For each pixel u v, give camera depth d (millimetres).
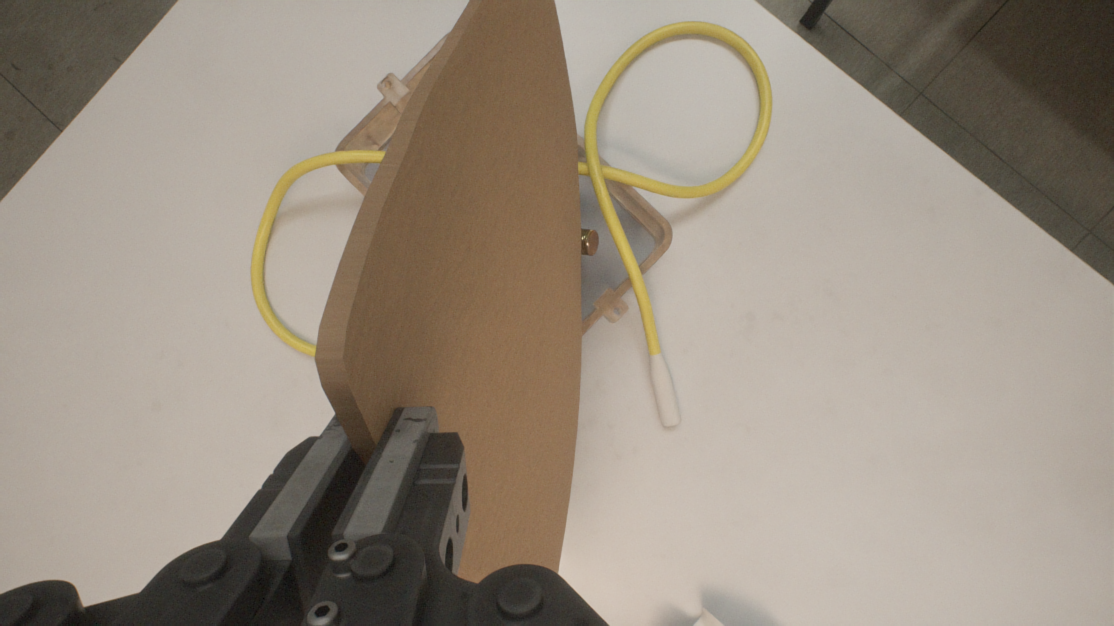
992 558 365
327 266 395
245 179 401
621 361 382
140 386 399
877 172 378
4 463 402
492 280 171
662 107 387
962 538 366
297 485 88
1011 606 363
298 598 81
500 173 176
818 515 371
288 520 81
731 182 374
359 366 90
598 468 380
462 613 70
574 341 265
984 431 368
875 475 370
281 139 401
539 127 214
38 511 400
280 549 79
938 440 369
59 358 403
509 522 193
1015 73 1263
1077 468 364
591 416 382
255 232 399
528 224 201
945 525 367
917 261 374
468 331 155
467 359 156
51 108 1381
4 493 401
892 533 368
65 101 1380
